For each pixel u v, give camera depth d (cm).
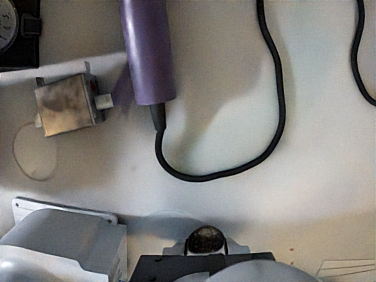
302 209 23.8
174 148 21.8
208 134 21.6
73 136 21.3
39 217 20.4
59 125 18.0
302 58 20.1
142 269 16.3
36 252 15.7
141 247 24.3
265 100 21.0
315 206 23.8
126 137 21.4
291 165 22.6
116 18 18.9
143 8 14.8
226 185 22.8
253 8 19.0
